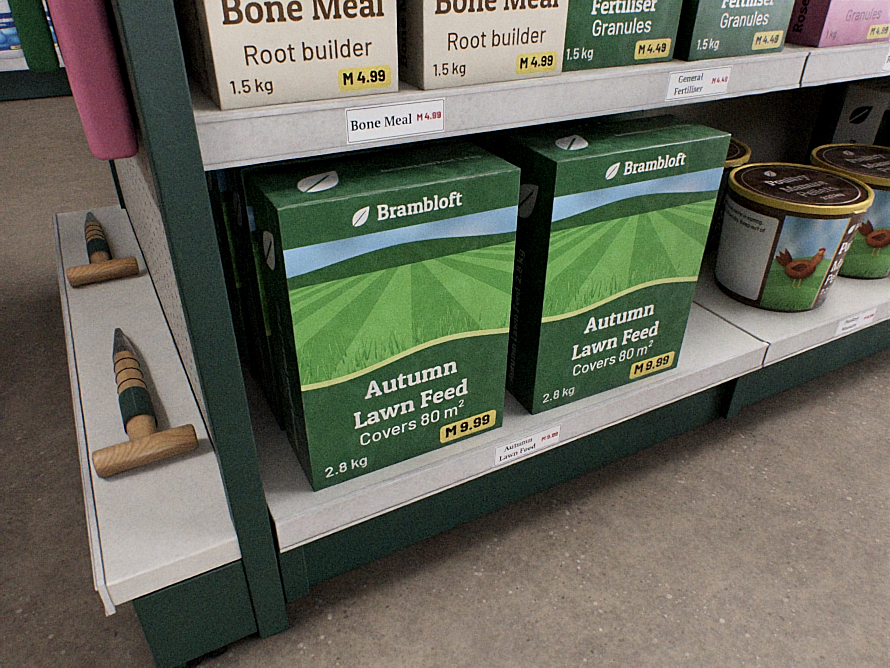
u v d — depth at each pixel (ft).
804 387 3.477
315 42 1.661
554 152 2.039
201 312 1.575
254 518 1.961
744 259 3.106
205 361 1.641
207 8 1.514
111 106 1.659
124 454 2.146
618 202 2.152
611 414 2.586
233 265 2.391
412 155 1.996
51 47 2.617
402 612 2.327
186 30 1.842
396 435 2.182
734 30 2.302
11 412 3.223
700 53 2.278
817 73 2.514
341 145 1.752
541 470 2.738
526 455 2.444
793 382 3.435
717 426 3.201
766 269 3.050
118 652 2.189
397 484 2.188
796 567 2.510
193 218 1.462
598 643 2.237
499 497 2.687
